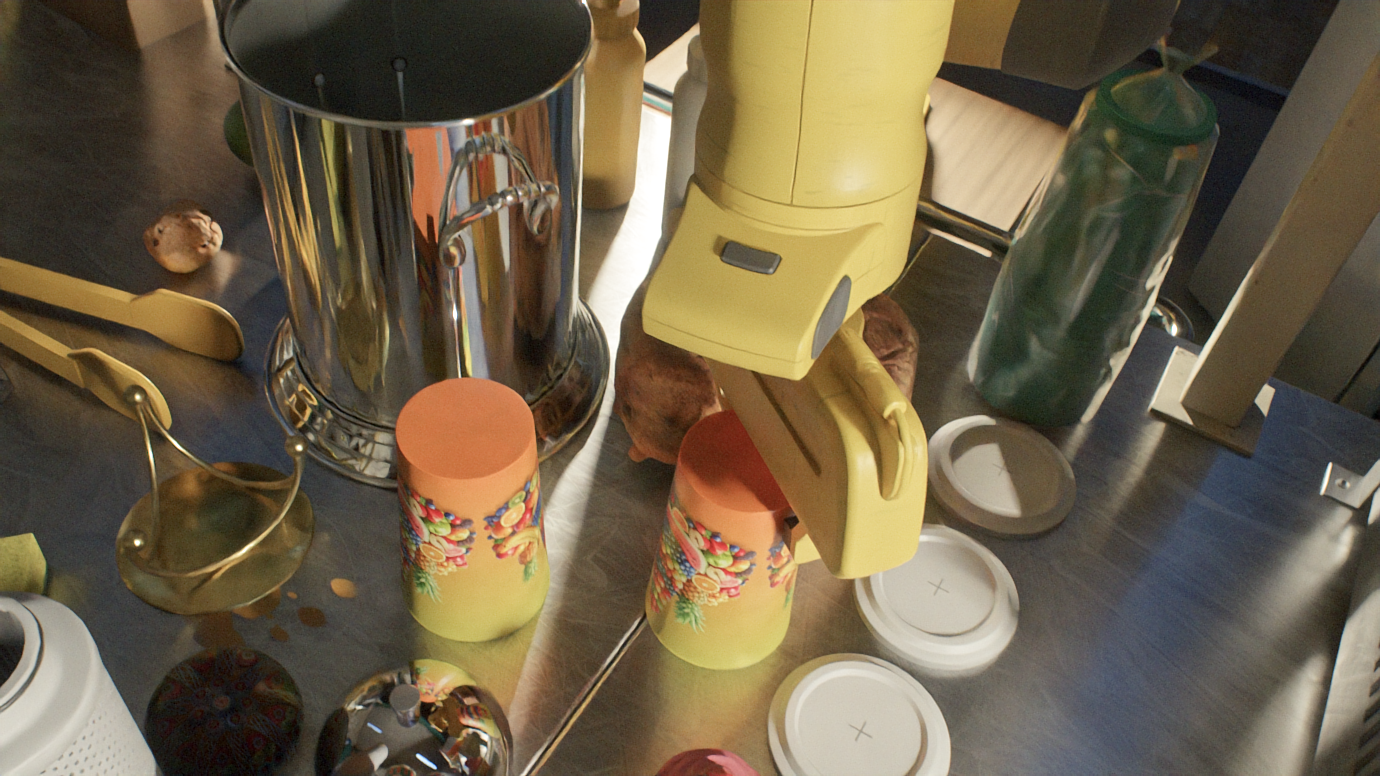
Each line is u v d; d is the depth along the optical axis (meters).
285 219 0.588
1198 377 0.764
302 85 0.655
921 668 0.634
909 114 0.410
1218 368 0.753
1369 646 0.600
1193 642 0.662
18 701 0.360
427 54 0.686
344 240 0.574
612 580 0.653
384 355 0.629
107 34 0.952
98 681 0.385
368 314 0.608
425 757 0.528
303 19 0.633
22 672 0.359
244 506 0.652
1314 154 1.971
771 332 0.403
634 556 0.665
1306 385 2.062
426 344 0.622
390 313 0.605
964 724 0.613
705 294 0.413
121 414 0.698
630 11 0.768
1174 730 0.623
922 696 0.613
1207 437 0.772
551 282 0.643
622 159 0.840
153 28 0.956
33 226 0.800
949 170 1.219
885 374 0.463
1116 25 0.431
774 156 0.410
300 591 0.629
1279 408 0.798
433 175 0.543
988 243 0.983
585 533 0.672
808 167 0.408
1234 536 0.717
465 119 0.525
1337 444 0.780
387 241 0.569
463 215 0.547
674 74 1.291
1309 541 0.720
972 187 1.202
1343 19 1.876
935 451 0.730
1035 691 0.631
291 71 0.643
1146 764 0.608
